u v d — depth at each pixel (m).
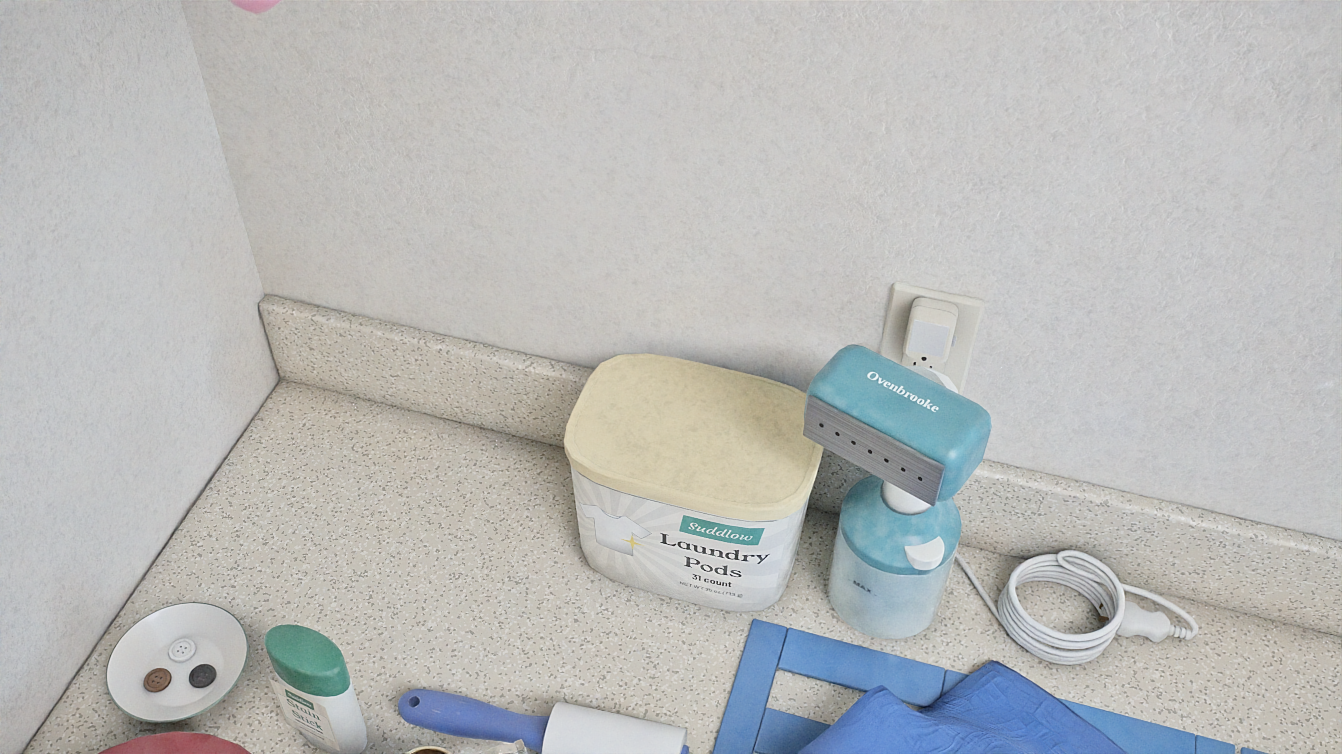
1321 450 0.984
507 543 1.154
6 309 0.897
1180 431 1.013
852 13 0.846
